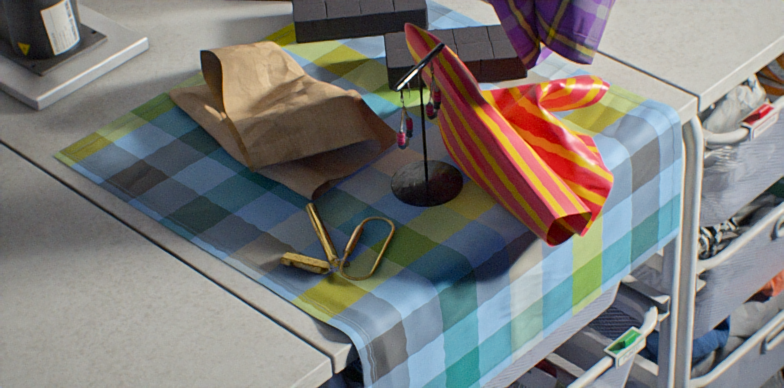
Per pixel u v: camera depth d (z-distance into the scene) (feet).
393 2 5.221
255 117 4.743
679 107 4.846
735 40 5.095
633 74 4.987
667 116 4.803
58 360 4.184
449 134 4.582
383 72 5.071
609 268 4.864
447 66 4.530
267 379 4.088
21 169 4.811
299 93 4.817
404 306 4.255
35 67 5.115
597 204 4.513
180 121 4.940
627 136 4.728
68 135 4.926
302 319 4.247
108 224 4.591
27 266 4.474
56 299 4.364
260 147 4.646
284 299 4.310
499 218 4.488
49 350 4.214
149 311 4.305
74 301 4.353
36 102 5.008
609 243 4.806
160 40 5.292
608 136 4.736
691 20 5.194
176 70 5.154
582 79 4.676
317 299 4.298
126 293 4.365
